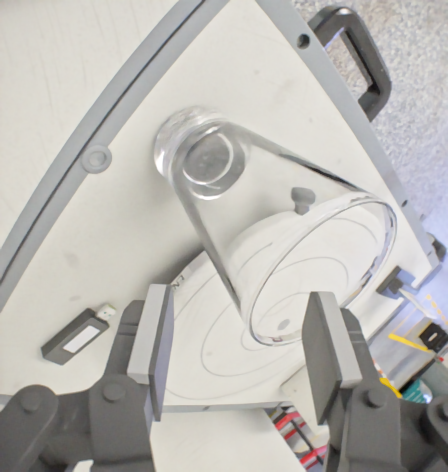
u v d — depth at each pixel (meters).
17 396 0.072
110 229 0.255
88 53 0.178
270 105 0.259
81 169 0.217
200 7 0.191
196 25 0.197
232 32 0.210
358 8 1.007
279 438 0.676
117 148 0.221
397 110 1.398
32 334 0.274
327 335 0.097
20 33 0.152
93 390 0.077
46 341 0.286
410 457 0.075
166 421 0.517
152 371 0.084
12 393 0.302
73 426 0.073
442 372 6.338
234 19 0.205
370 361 0.094
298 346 0.457
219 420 0.606
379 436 0.069
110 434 0.068
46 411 0.070
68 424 0.073
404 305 0.721
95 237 0.252
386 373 4.585
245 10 0.204
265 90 0.249
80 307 0.283
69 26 0.163
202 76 0.220
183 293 0.281
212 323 0.325
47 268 0.246
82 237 0.247
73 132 0.200
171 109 0.224
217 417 0.610
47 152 0.199
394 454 0.065
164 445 0.470
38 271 0.243
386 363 4.146
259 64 0.233
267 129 0.271
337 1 0.959
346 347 0.093
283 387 0.614
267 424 0.694
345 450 0.067
